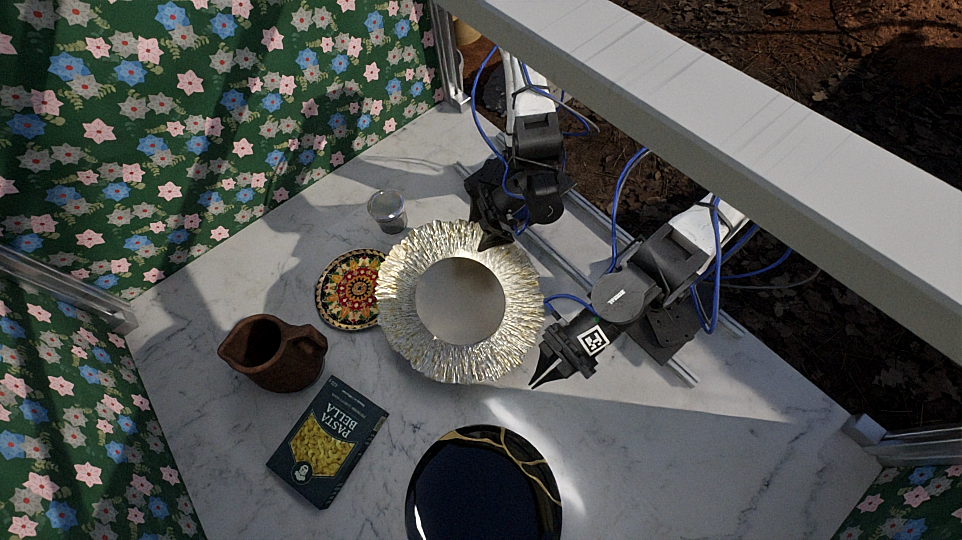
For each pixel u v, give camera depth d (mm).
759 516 695
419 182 1078
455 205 1036
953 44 2101
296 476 747
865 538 617
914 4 2140
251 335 774
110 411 748
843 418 752
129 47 668
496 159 1059
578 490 733
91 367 781
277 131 935
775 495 707
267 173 991
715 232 503
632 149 1951
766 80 2085
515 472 746
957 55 2065
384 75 1019
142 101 729
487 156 1100
